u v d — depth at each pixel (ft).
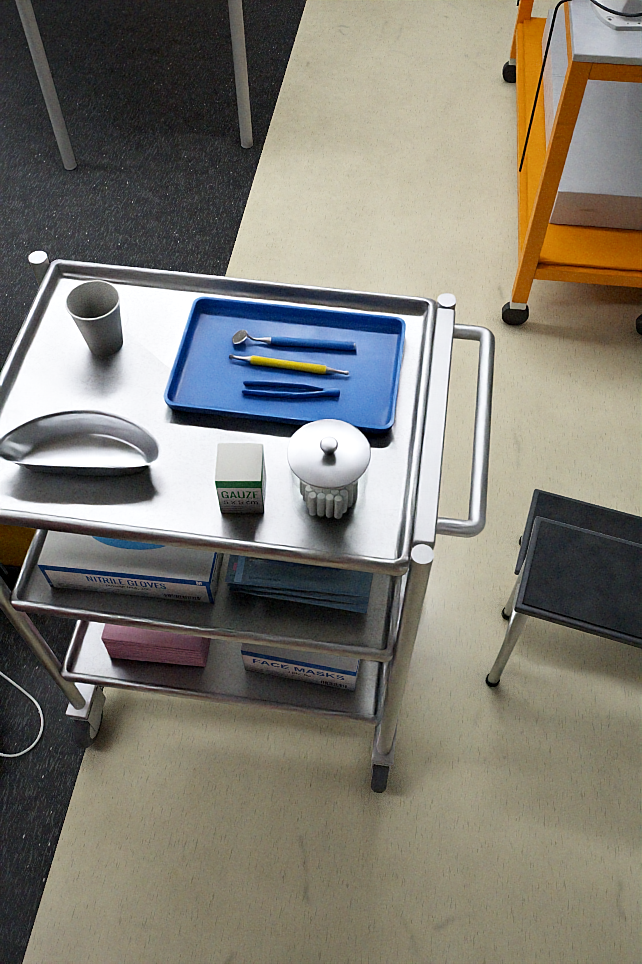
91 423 3.499
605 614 4.726
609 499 6.608
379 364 3.732
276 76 9.639
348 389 3.657
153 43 10.002
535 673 5.855
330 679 4.690
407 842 5.272
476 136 9.045
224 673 4.833
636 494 6.632
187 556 3.937
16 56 9.865
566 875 5.169
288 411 3.594
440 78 9.611
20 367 3.730
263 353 3.768
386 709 4.484
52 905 5.087
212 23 10.228
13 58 9.843
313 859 5.221
